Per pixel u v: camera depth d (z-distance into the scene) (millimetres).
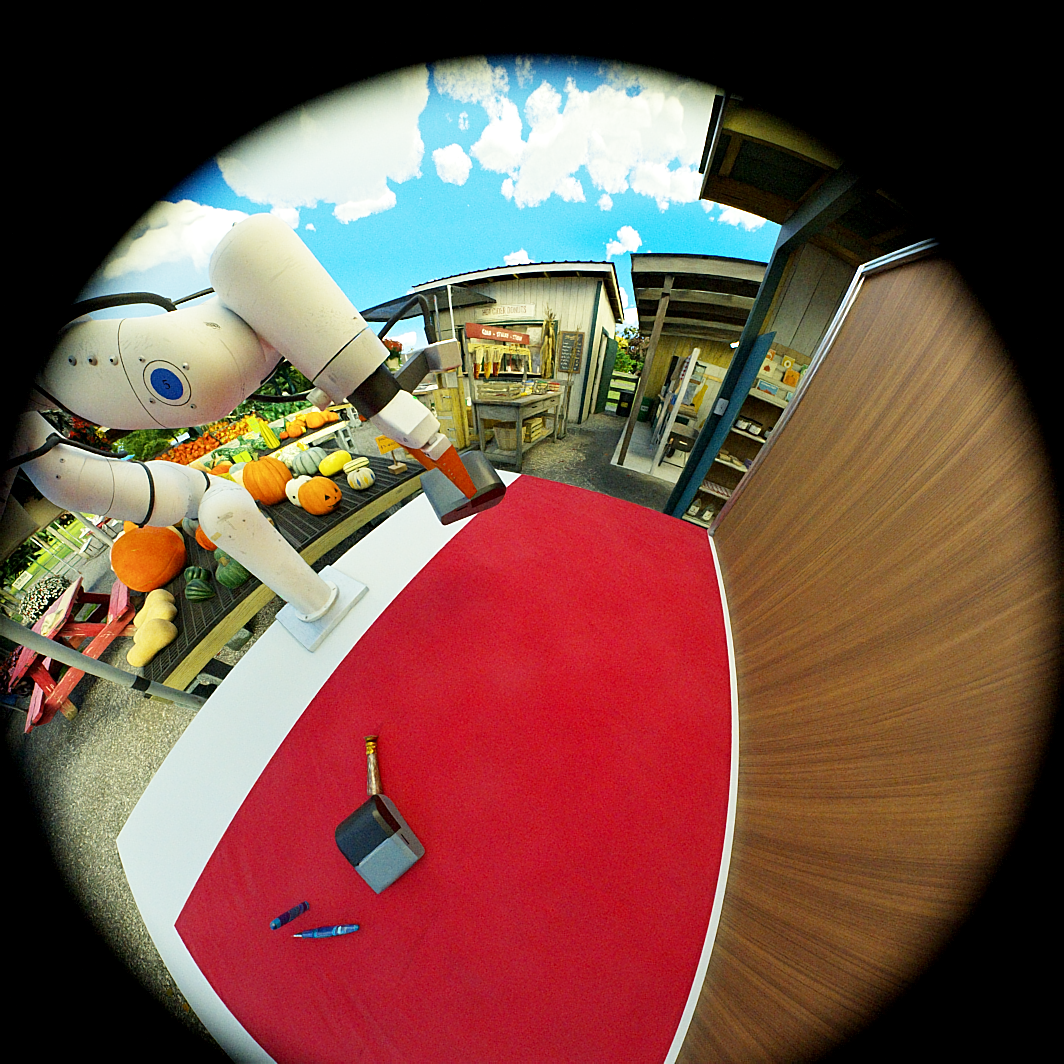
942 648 82
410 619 466
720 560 622
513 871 229
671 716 364
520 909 198
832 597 234
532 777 308
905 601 128
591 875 225
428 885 208
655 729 351
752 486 517
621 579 559
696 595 539
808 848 134
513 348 2241
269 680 354
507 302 3073
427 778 297
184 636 510
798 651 275
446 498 287
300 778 265
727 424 1218
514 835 258
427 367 174
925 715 83
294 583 364
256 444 2103
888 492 153
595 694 389
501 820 270
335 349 108
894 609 140
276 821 217
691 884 205
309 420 2328
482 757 322
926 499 104
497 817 272
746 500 539
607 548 629
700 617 497
